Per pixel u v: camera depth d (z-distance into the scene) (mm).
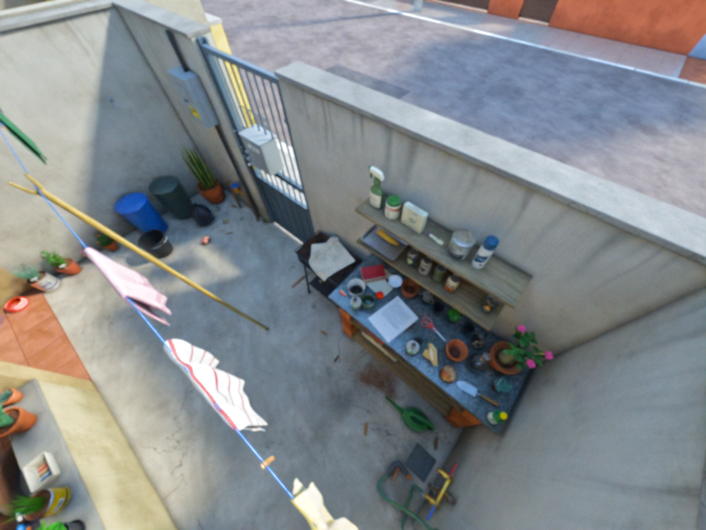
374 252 1728
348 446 2175
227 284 3020
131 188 3197
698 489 548
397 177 1460
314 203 2319
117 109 2732
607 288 1086
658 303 995
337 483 2046
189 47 2011
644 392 820
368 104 1316
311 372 2493
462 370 1683
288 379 2460
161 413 2313
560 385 1286
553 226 1068
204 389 680
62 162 2636
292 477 2067
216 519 1937
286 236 3404
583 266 1093
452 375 1611
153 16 2098
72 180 2762
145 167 3191
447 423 2261
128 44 2552
